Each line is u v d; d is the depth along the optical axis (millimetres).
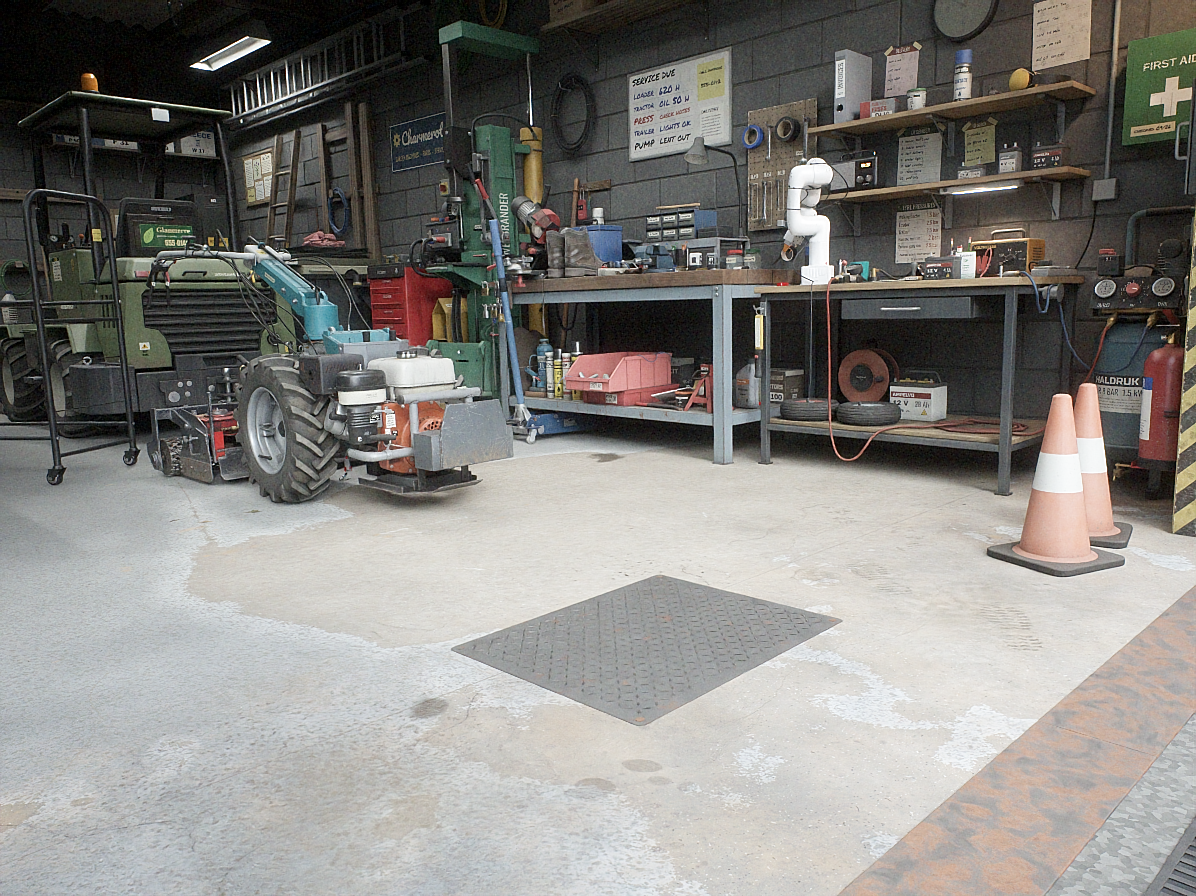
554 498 3455
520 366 5148
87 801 1398
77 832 1316
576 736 1557
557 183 5689
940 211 3889
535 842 1255
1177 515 2718
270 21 8042
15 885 1199
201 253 4097
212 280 5788
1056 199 3628
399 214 6991
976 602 2176
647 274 4228
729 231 4424
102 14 8402
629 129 5189
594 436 5022
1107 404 3236
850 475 3744
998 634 1970
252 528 3110
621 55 5179
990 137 3788
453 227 5561
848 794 1355
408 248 6963
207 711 1697
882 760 1451
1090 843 1229
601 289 4511
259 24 7262
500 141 5321
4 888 1194
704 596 2265
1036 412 3798
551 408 4855
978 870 1167
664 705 1663
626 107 5200
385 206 7115
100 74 8510
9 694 1802
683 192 4984
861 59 4029
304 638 2057
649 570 2500
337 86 7391
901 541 2727
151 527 3166
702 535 2856
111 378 5011
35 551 2888
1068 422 2415
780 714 1619
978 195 3861
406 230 6950
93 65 8469
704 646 1939
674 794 1367
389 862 1220
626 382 4482
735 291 4004
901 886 1139
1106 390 3236
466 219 5499
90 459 4693
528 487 3675
